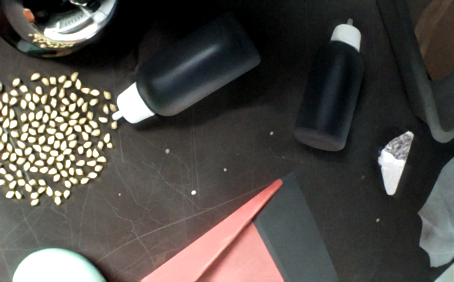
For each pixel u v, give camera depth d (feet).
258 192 1.522
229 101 1.388
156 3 1.221
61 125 1.208
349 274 1.813
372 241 1.809
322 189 1.625
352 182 1.672
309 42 1.437
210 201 1.461
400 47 1.506
